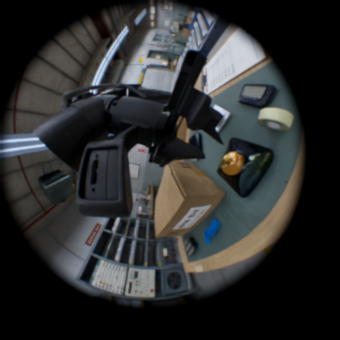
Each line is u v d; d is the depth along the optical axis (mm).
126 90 222
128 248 834
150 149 90
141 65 1787
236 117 109
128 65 1768
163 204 232
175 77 810
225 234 66
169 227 167
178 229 177
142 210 2194
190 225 168
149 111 61
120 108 61
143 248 819
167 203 200
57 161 1043
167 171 291
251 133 72
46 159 712
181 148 113
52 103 571
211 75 158
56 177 634
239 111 95
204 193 132
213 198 126
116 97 66
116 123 67
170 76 1924
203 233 129
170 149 111
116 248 758
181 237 218
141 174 2867
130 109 61
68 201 1255
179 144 118
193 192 137
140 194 3055
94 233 909
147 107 62
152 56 1769
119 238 1030
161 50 1524
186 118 56
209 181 185
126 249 799
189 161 387
